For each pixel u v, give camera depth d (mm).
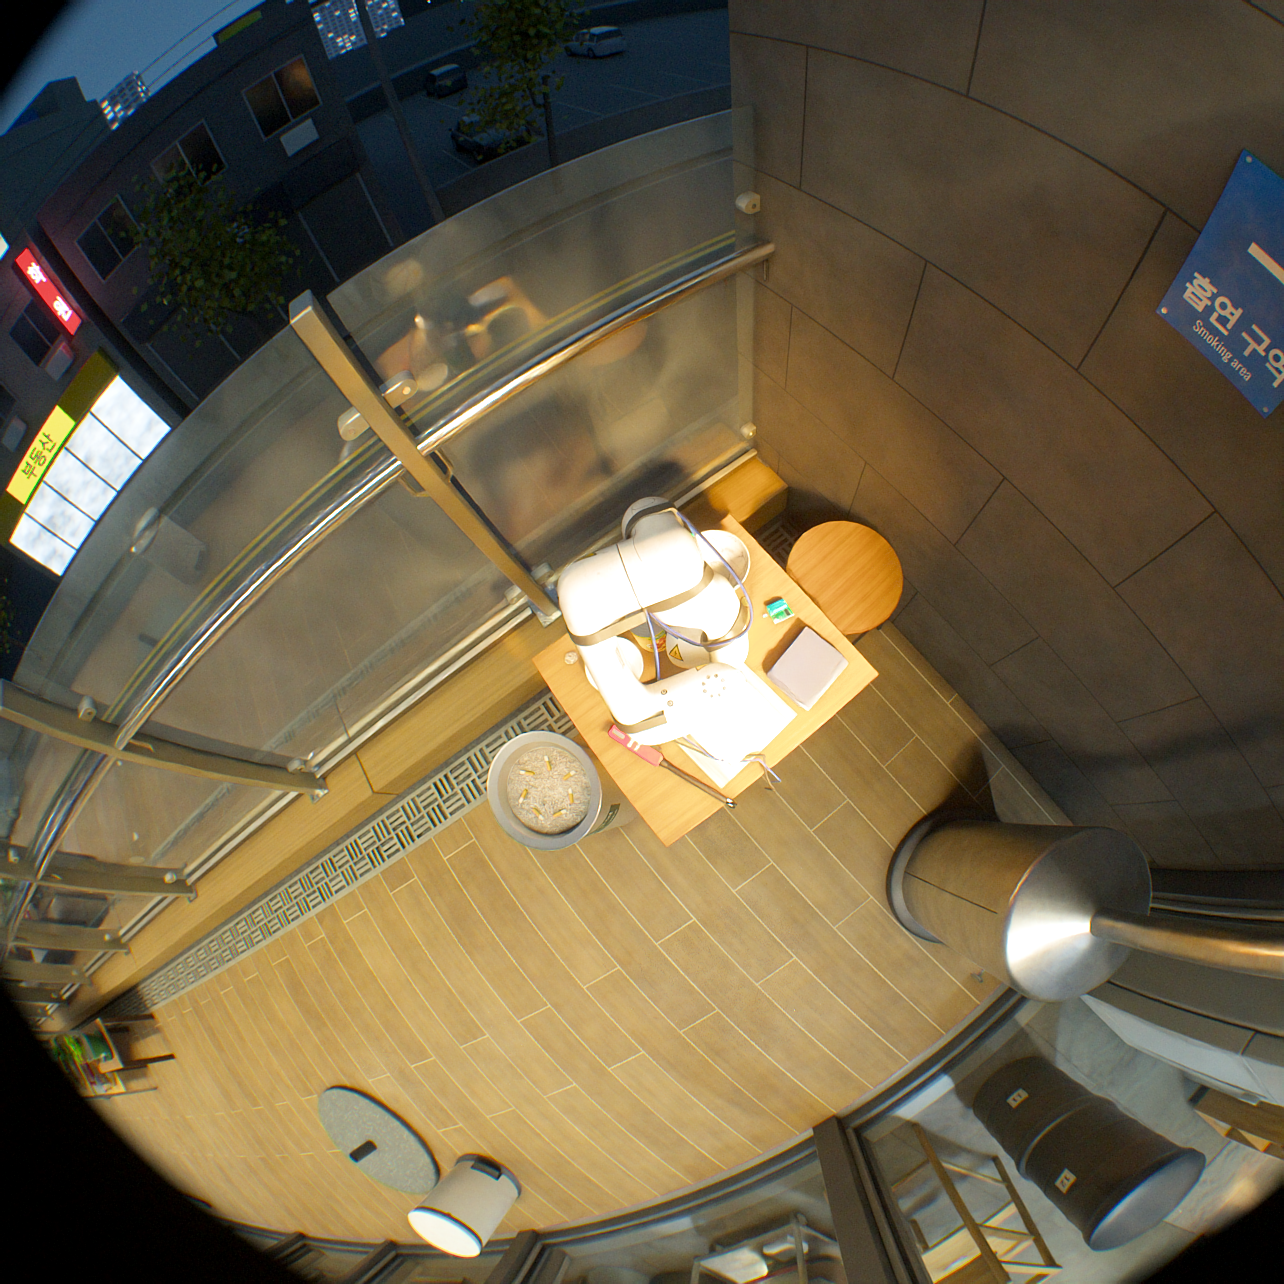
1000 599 1139
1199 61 212
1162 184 361
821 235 906
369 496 809
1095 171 423
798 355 1243
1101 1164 329
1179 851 905
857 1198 521
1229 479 495
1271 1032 290
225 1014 873
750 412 1653
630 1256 556
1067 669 1044
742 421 1742
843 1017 1146
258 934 1137
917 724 1568
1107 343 571
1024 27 343
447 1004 1136
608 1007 1178
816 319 1096
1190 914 776
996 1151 766
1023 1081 841
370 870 1352
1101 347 584
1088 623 911
